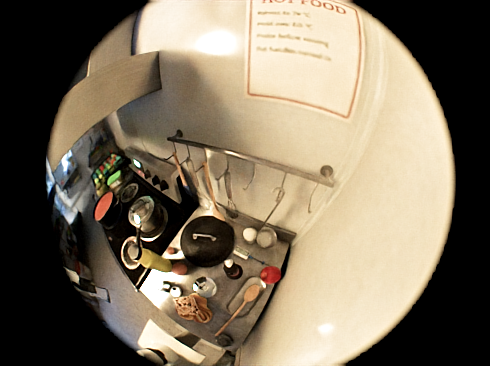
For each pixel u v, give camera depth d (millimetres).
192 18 97
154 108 356
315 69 140
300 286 232
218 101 262
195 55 187
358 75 106
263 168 345
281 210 433
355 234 139
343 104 158
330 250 195
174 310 279
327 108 178
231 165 390
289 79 173
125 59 100
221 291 386
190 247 492
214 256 480
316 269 209
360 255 105
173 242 518
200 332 224
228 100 252
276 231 513
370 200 129
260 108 240
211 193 413
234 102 251
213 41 154
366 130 160
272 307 310
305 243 375
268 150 302
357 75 108
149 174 561
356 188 182
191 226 573
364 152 172
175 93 283
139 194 706
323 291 136
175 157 378
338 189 264
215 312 313
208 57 187
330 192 294
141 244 468
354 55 83
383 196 100
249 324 281
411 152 53
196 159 447
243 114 264
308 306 142
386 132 103
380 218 95
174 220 605
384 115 102
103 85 89
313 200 341
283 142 271
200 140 374
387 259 56
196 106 293
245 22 108
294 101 198
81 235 740
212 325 263
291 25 91
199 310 274
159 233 535
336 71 124
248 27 115
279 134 263
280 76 175
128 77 151
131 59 118
